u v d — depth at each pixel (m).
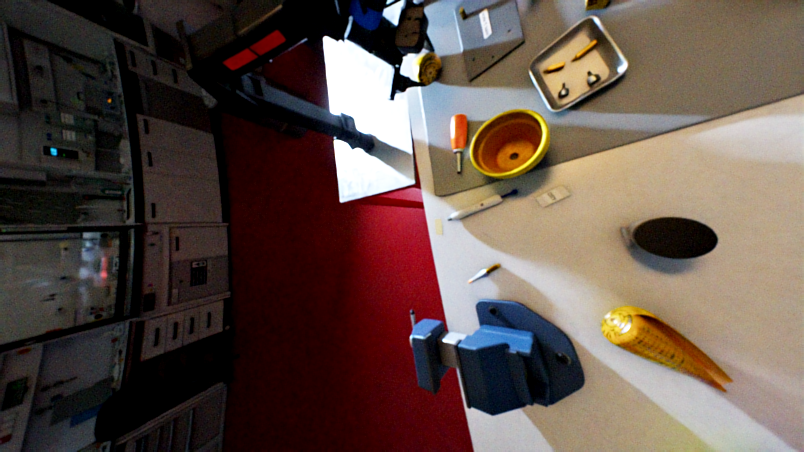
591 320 0.381
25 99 3.528
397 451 1.727
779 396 0.308
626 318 0.330
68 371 3.308
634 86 0.361
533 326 0.412
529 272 0.425
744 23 0.321
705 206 0.326
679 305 0.337
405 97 0.687
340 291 2.177
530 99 0.430
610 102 0.372
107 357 3.488
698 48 0.335
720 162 0.322
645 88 0.355
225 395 3.627
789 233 0.301
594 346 0.381
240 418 3.331
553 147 0.406
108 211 3.602
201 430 3.451
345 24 0.385
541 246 0.415
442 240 0.530
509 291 0.445
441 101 0.537
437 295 1.522
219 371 3.916
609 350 0.373
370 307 1.919
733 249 0.317
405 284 1.690
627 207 0.359
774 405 0.310
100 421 2.743
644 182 0.352
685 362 0.313
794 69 0.303
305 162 2.603
